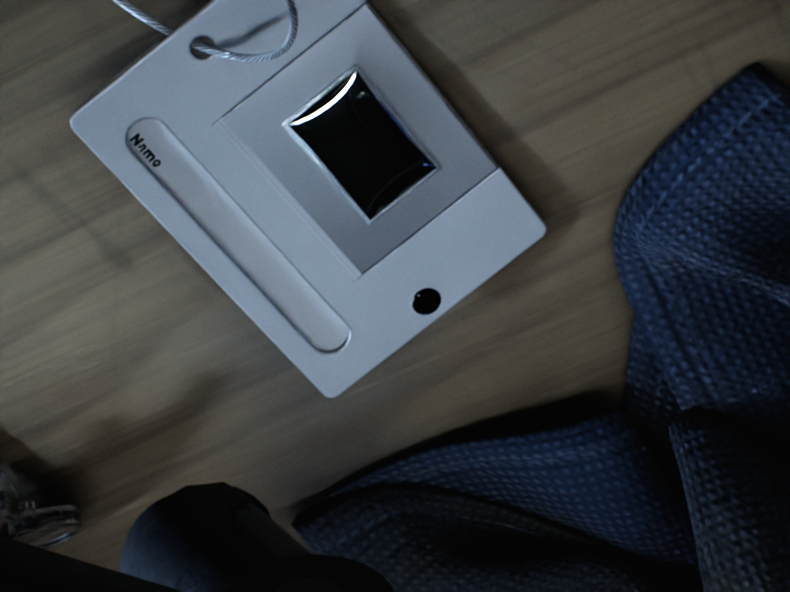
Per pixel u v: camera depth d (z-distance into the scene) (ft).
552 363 1.293
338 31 1.110
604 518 1.313
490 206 1.187
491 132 1.174
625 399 1.307
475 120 1.168
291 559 0.579
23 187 1.189
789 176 1.168
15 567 0.361
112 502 1.363
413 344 1.279
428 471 1.338
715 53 1.143
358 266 1.183
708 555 1.220
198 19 1.085
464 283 1.208
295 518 1.359
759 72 1.145
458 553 1.344
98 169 1.182
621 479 1.292
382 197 1.159
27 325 1.258
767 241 1.187
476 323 1.269
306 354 1.202
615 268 1.244
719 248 1.179
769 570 1.191
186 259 1.228
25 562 0.364
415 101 1.142
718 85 1.157
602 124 1.173
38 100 1.149
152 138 1.116
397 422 1.323
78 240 1.216
